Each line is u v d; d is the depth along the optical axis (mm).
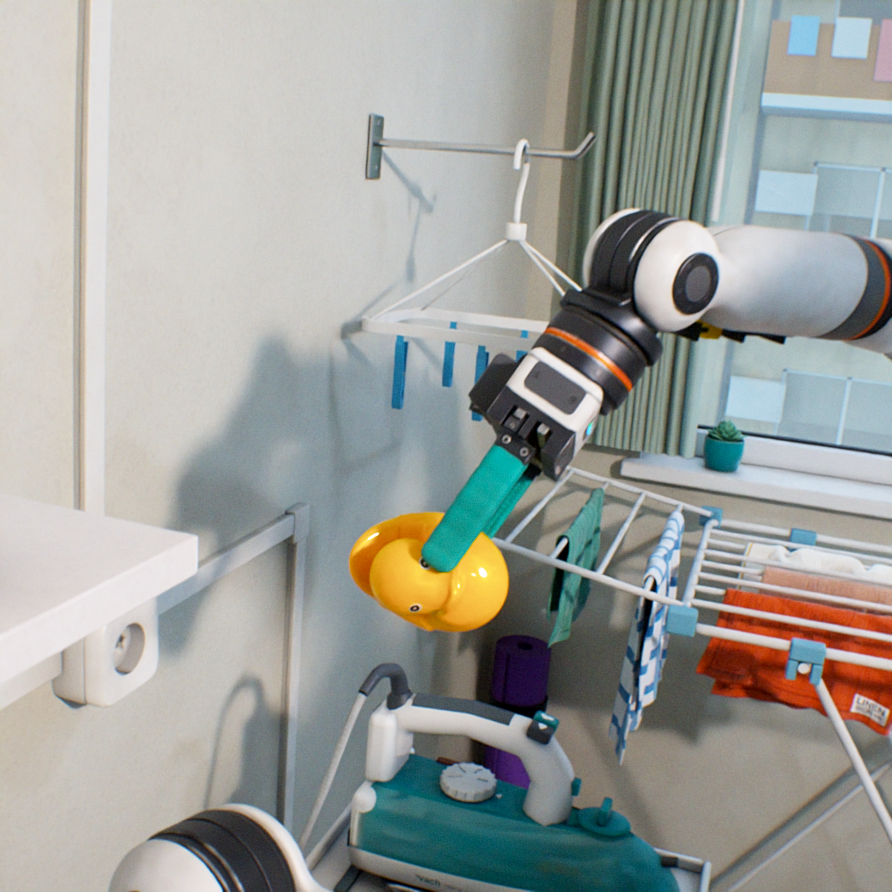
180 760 936
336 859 879
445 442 1585
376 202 1180
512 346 1036
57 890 776
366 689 809
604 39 1757
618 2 1734
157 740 891
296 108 960
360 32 1068
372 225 1180
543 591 2060
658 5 1712
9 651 333
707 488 1870
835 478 1913
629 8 1727
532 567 2057
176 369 834
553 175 1893
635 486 1955
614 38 1748
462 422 1658
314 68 982
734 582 1519
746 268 605
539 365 551
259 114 897
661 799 2061
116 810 843
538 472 643
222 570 936
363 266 1173
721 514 1829
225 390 916
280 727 1141
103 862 834
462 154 1452
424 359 1429
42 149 644
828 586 1527
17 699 683
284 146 950
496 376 595
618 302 582
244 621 1020
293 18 927
